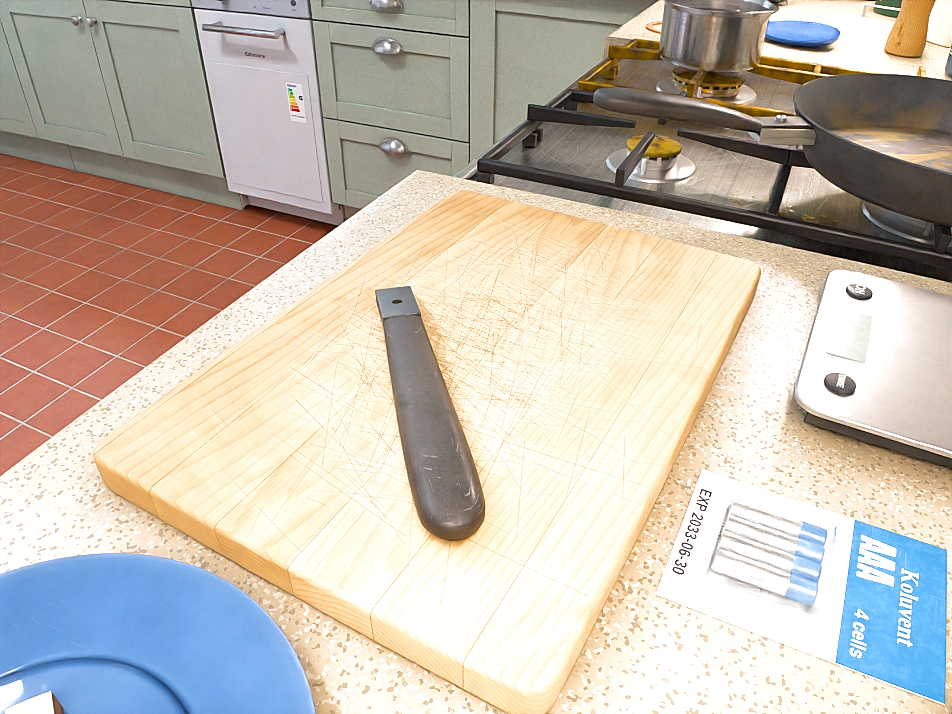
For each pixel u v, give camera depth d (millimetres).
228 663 271
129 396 416
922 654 287
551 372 402
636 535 328
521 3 1760
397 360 383
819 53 1066
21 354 1954
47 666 273
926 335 434
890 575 319
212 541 322
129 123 2601
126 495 347
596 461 347
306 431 362
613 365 408
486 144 2015
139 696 265
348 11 1972
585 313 450
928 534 339
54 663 274
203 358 446
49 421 1738
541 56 1820
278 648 270
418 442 331
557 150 772
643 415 374
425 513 300
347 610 289
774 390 426
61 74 2619
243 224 2583
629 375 401
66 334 2032
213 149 2478
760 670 284
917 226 633
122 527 339
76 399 1805
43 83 2690
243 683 264
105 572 297
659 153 708
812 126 587
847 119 712
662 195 622
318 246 562
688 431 386
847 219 649
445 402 357
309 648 291
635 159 651
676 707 272
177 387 389
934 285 525
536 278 483
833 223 642
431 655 274
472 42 1869
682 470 373
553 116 756
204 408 375
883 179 545
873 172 548
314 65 2118
